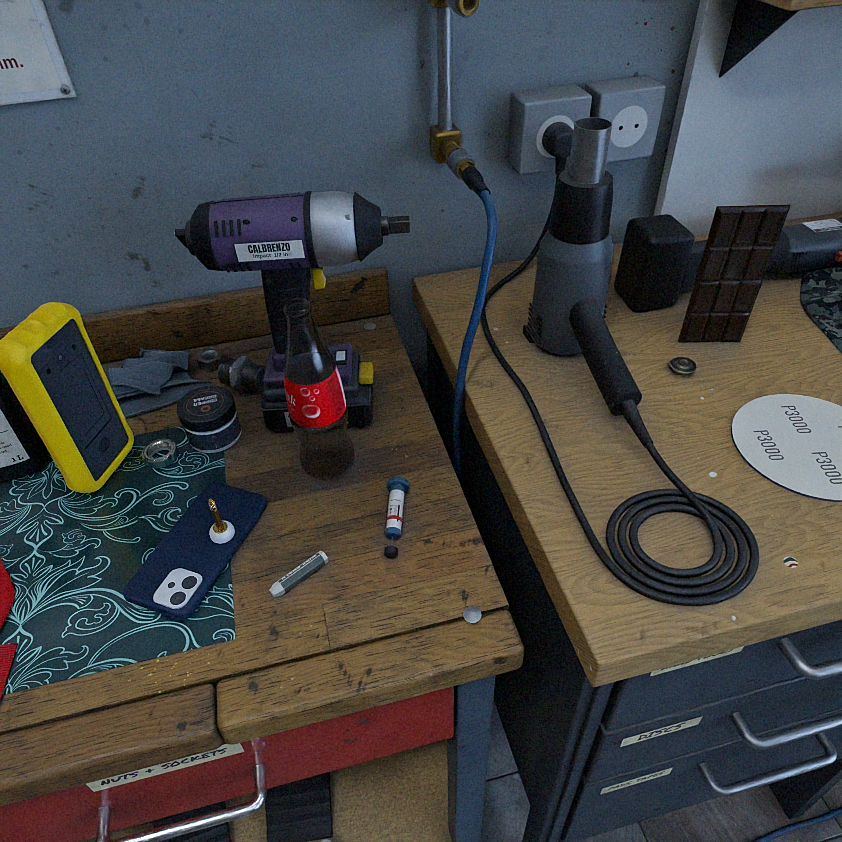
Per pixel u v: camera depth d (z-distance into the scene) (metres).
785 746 0.861
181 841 1.018
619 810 0.866
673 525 0.602
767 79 0.848
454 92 0.793
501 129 0.836
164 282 0.859
